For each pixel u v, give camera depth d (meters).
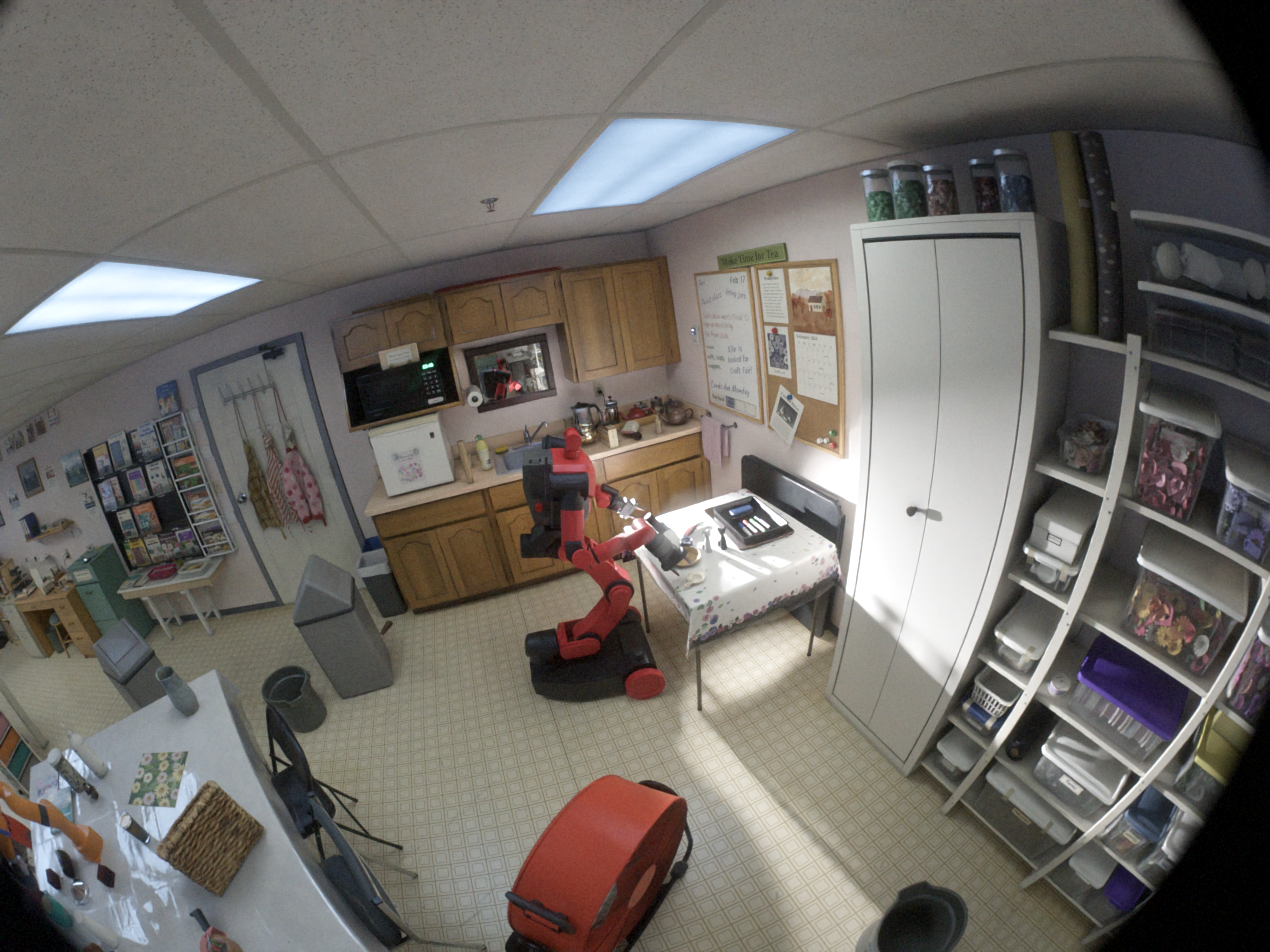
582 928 0.617
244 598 3.067
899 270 1.054
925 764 1.122
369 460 3.158
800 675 1.964
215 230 0.826
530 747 1.849
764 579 1.742
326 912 0.538
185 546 2.756
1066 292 0.709
